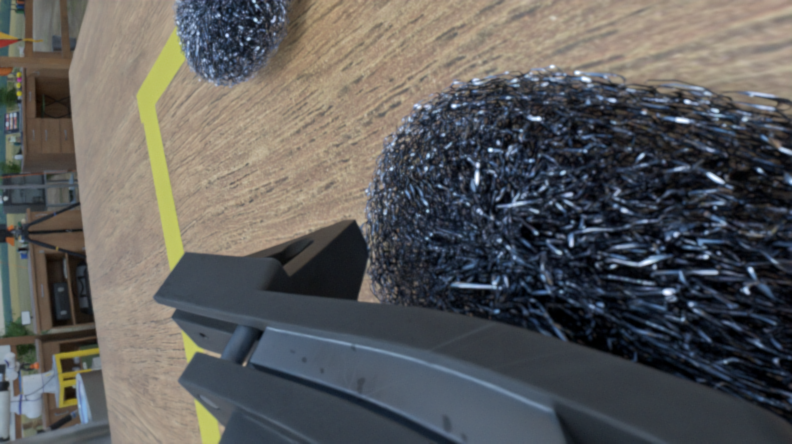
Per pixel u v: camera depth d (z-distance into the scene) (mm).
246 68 191
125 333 451
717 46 72
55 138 4797
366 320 55
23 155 4568
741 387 59
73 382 2801
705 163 62
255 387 56
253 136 229
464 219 81
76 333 4068
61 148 4750
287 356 60
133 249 428
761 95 59
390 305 54
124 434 449
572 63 86
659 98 67
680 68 75
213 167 272
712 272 54
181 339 304
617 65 81
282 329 66
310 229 179
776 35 69
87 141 666
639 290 58
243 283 80
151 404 361
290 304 68
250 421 54
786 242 51
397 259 111
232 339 73
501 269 75
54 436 1112
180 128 324
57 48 5638
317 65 181
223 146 260
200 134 291
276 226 204
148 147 391
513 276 71
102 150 567
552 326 65
